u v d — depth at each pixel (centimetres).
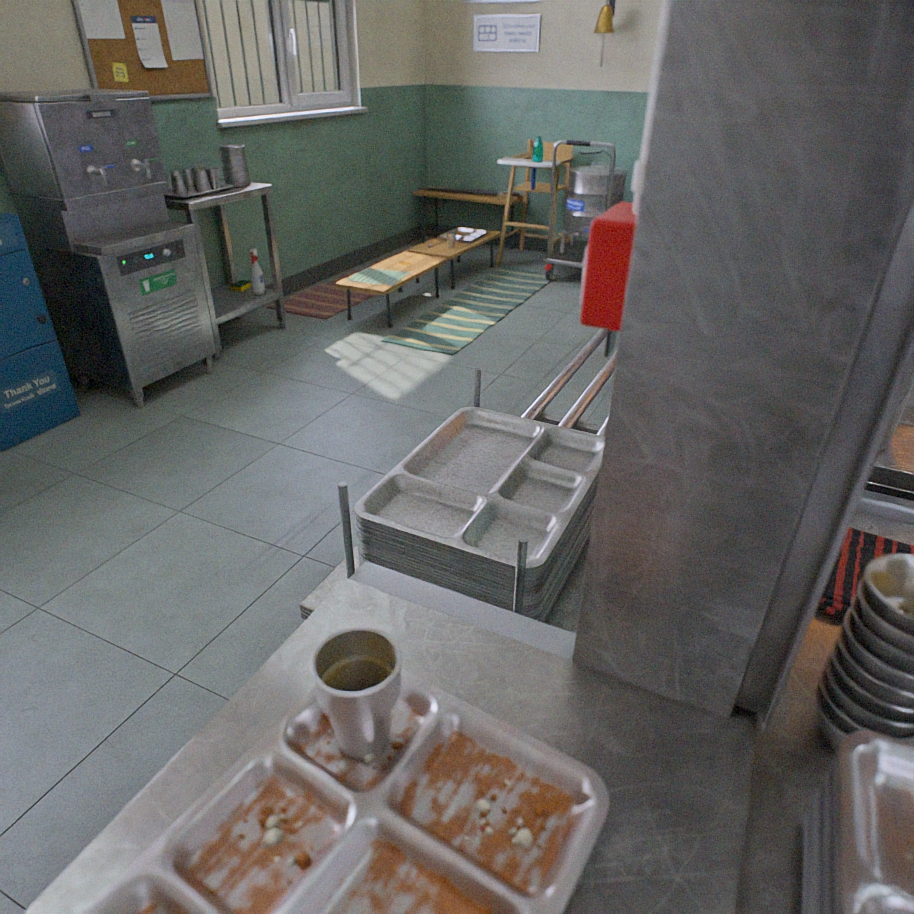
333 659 56.3
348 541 86.8
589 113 498.4
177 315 311.4
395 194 542.6
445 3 506.8
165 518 236.3
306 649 67.1
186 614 196.3
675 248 43.9
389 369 349.9
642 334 47.6
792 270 41.5
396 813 50.8
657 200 43.1
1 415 269.0
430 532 87.6
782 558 50.9
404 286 474.3
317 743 57.8
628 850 50.6
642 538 55.7
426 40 525.5
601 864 49.7
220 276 395.3
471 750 57.4
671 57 39.1
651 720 60.5
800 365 43.9
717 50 38.0
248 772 53.6
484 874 46.9
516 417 111.5
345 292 458.9
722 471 49.8
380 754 56.9
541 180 536.7
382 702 52.0
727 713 60.5
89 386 322.4
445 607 73.1
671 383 48.4
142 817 52.2
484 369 351.6
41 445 278.3
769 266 42.0
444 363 357.7
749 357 45.1
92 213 277.8
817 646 71.6
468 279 491.1
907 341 41.9
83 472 261.0
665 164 41.9
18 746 158.5
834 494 48.7
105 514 237.8
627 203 57.9
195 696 171.5
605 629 62.2
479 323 410.1
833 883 42.5
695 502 52.0
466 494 92.4
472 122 539.4
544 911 44.9
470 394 325.6
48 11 276.2
